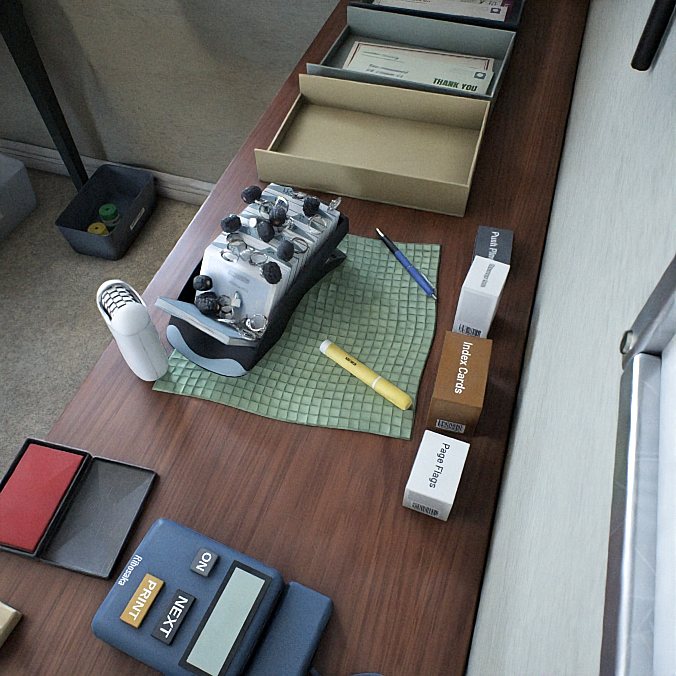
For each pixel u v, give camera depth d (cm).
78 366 165.6
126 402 68.1
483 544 58.2
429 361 70.6
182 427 66.1
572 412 35.9
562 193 76.1
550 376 47.8
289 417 66.4
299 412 66.8
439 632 53.7
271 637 51.5
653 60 38.9
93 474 62.8
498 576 48.1
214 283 72.6
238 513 60.4
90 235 179.5
